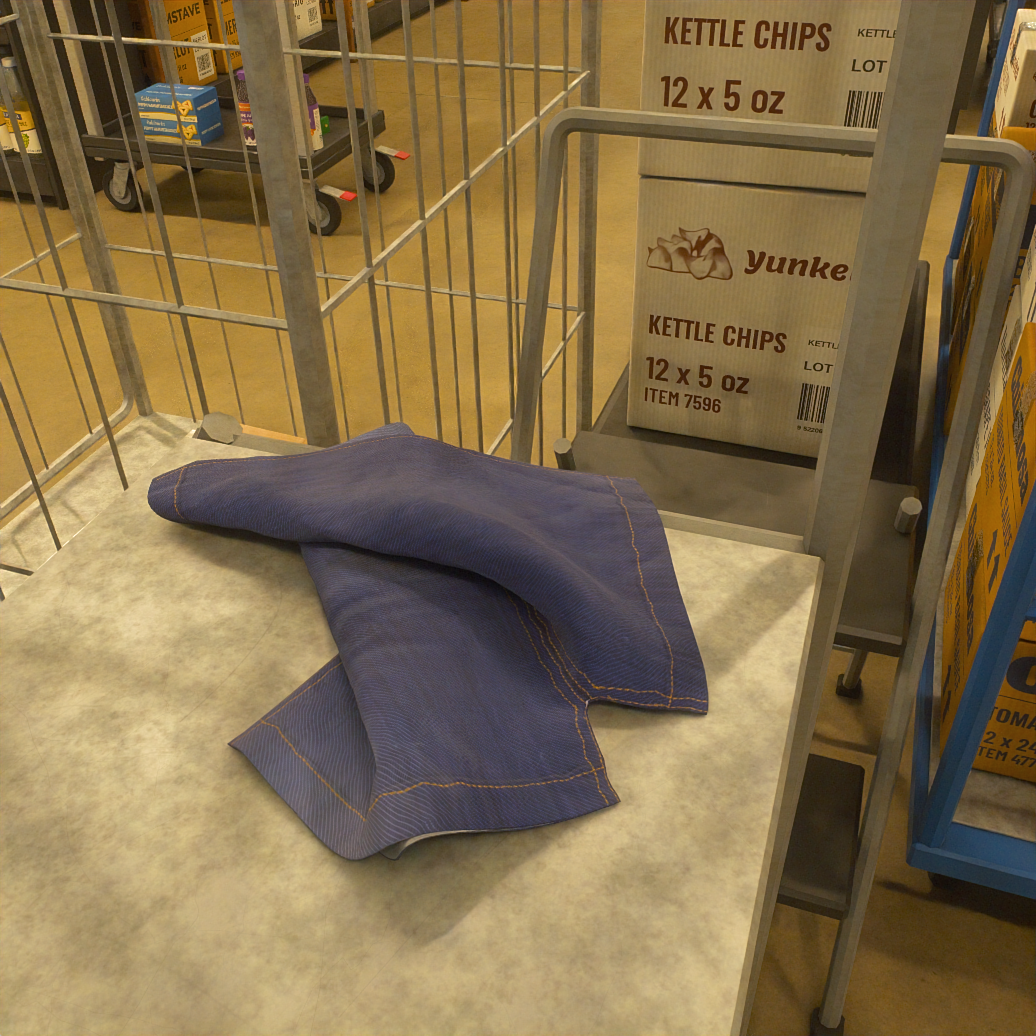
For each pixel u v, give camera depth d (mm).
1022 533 787
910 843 1022
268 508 540
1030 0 3729
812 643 591
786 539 569
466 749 421
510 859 406
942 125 421
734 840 411
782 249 1425
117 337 1656
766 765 440
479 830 398
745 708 466
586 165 1250
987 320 870
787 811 683
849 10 1238
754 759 443
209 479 579
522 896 393
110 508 599
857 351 482
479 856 408
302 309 670
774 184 1385
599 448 1163
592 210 1284
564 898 392
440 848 411
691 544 561
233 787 437
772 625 509
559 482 619
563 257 1234
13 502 1513
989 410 1361
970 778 1066
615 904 390
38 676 492
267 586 541
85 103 2866
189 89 2903
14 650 507
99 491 1590
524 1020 355
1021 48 1592
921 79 407
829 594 569
